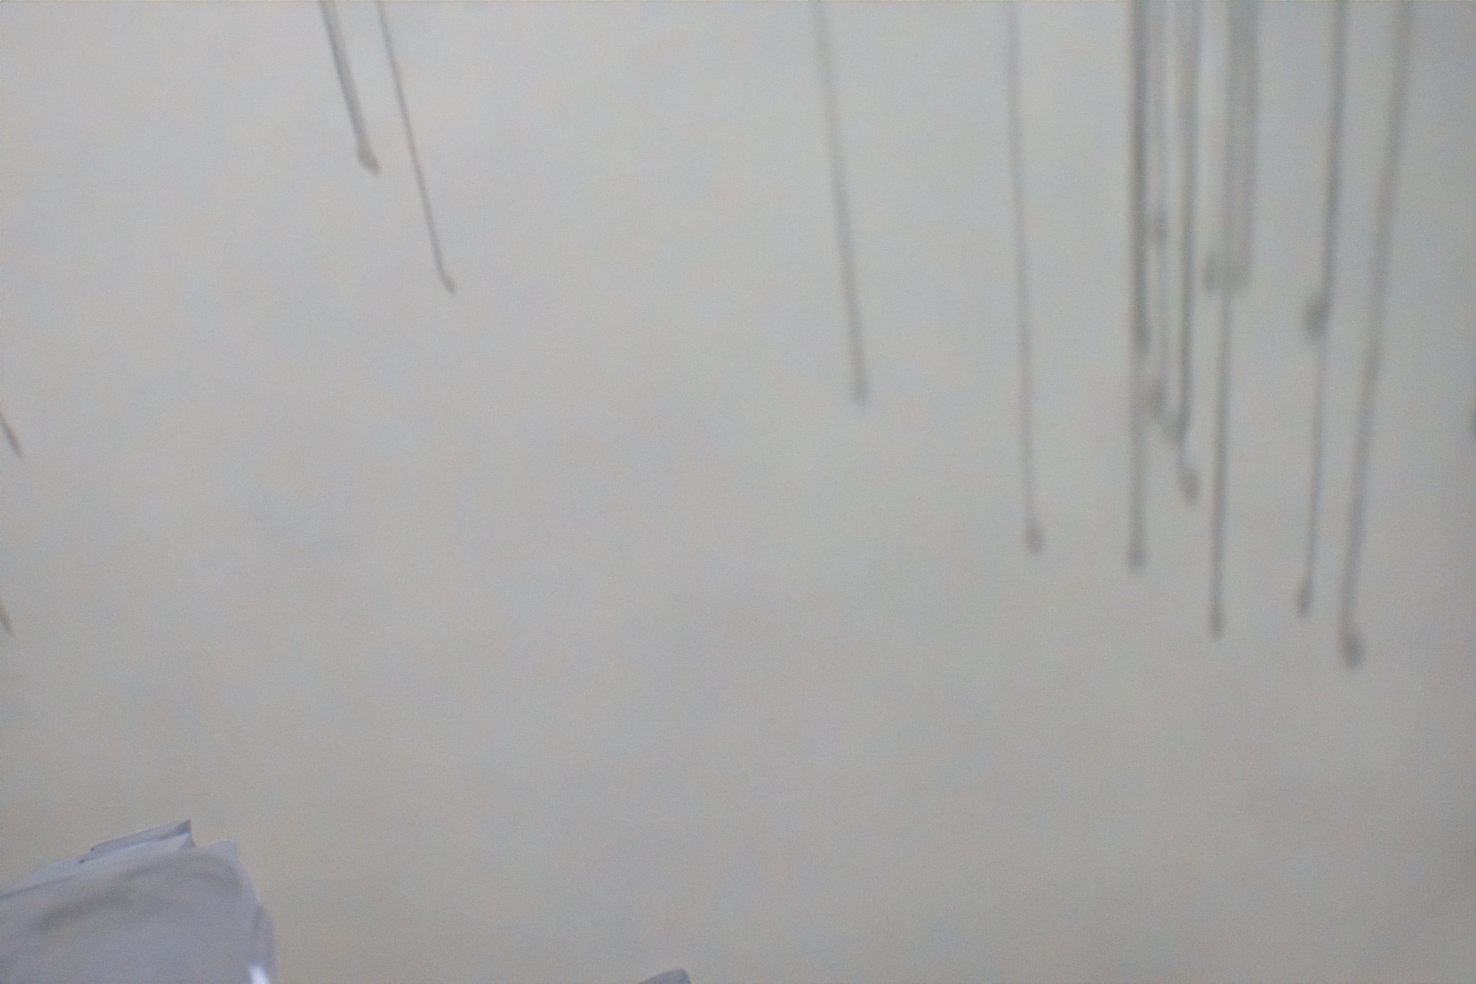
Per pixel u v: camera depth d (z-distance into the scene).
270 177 0.216
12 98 0.224
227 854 0.098
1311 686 0.207
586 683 0.250
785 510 0.219
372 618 0.258
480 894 0.290
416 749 0.273
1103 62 0.172
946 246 0.190
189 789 0.302
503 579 0.244
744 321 0.204
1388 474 0.187
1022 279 0.189
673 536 0.228
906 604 0.221
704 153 0.193
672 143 0.194
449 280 0.216
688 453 0.219
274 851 0.304
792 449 0.213
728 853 0.262
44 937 0.077
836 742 0.240
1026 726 0.226
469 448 0.231
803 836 0.254
